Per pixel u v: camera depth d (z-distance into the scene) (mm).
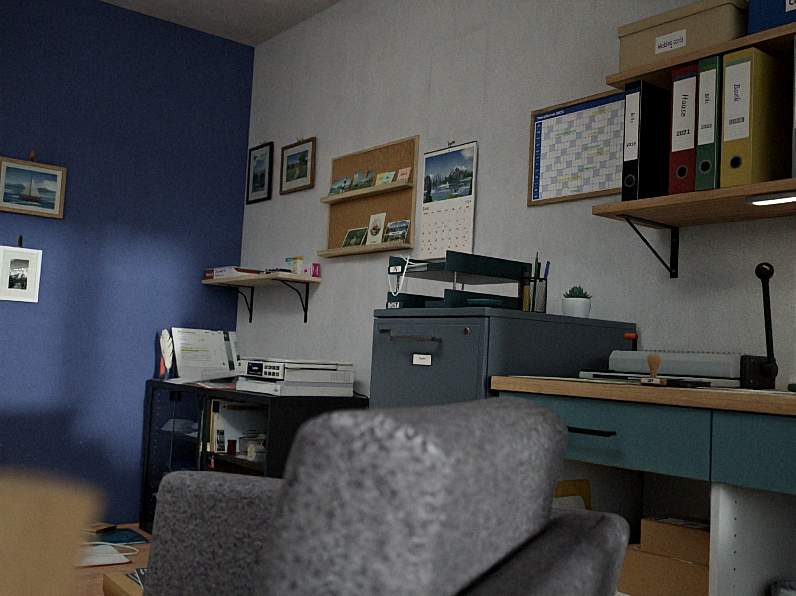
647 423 1704
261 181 4350
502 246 2948
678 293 2376
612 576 1039
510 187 2942
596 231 2625
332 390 3376
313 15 4119
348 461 652
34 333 3852
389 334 2382
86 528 191
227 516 1365
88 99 4029
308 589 656
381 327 2414
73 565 189
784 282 2136
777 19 1965
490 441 788
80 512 190
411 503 638
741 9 2089
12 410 3785
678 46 2159
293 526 676
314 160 3962
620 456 1749
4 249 3752
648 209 2151
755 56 1935
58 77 3946
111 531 3917
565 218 2730
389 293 2456
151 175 4214
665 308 2405
